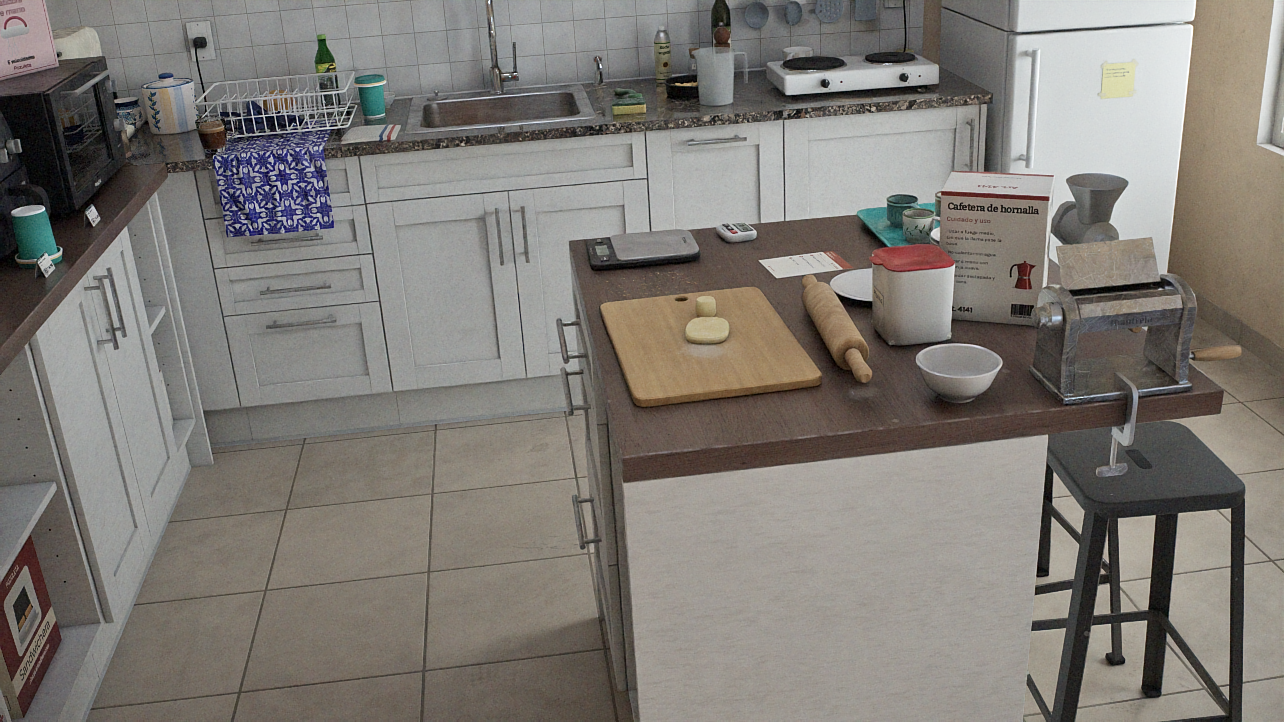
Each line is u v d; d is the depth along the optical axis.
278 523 3.352
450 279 3.630
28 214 2.516
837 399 1.784
